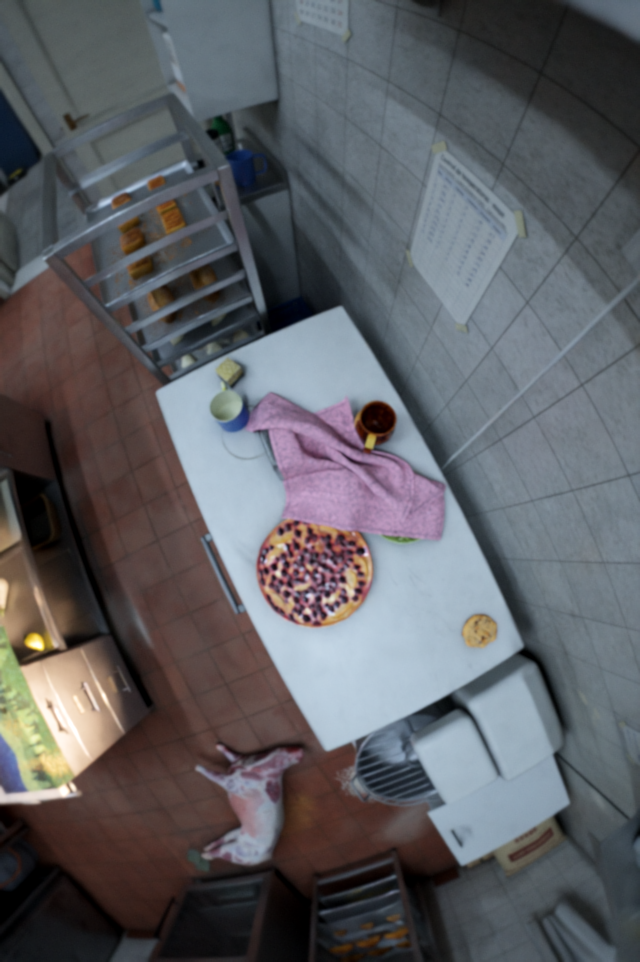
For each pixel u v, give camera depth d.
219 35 0.451
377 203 0.687
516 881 1.117
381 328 1.065
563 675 0.871
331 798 1.534
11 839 1.176
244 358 0.982
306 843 1.476
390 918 1.009
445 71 0.297
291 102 0.683
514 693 0.913
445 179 0.463
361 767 1.080
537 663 1.031
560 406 0.524
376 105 0.461
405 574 0.893
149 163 1.658
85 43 0.696
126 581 1.713
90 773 1.514
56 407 1.865
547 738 0.884
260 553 0.876
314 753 1.581
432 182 0.494
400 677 0.851
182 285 0.922
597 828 0.870
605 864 0.248
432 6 0.207
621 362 0.368
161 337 0.879
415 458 0.939
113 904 1.291
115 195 0.750
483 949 0.763
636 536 0.459
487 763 0.877
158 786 1.522
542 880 1.037
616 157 0.211
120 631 1.669
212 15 0.386
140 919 1.275
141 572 1.722
